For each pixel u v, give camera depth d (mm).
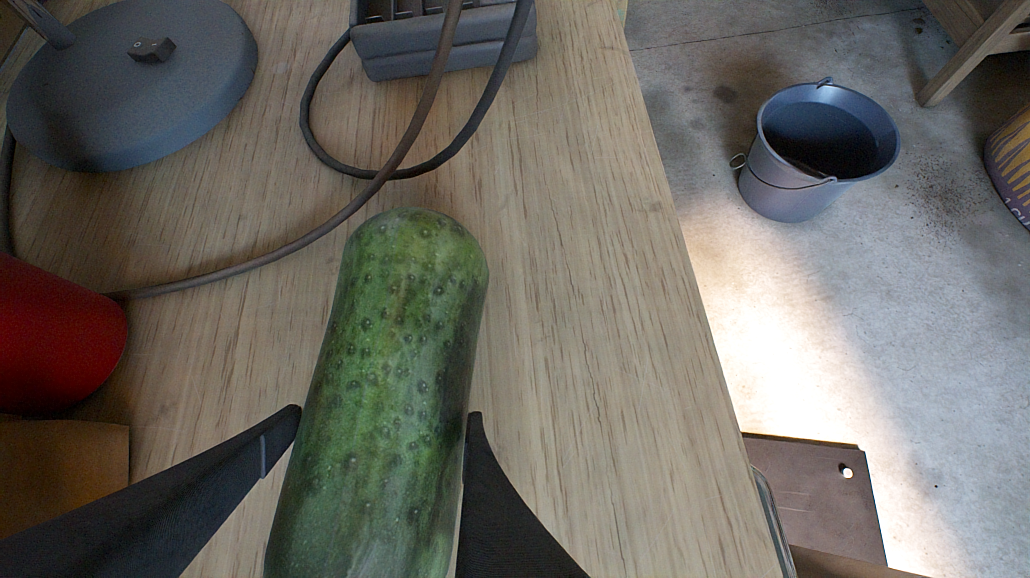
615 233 201
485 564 72
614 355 177
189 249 215
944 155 1244
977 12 1142
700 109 1384
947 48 1418
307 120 242
